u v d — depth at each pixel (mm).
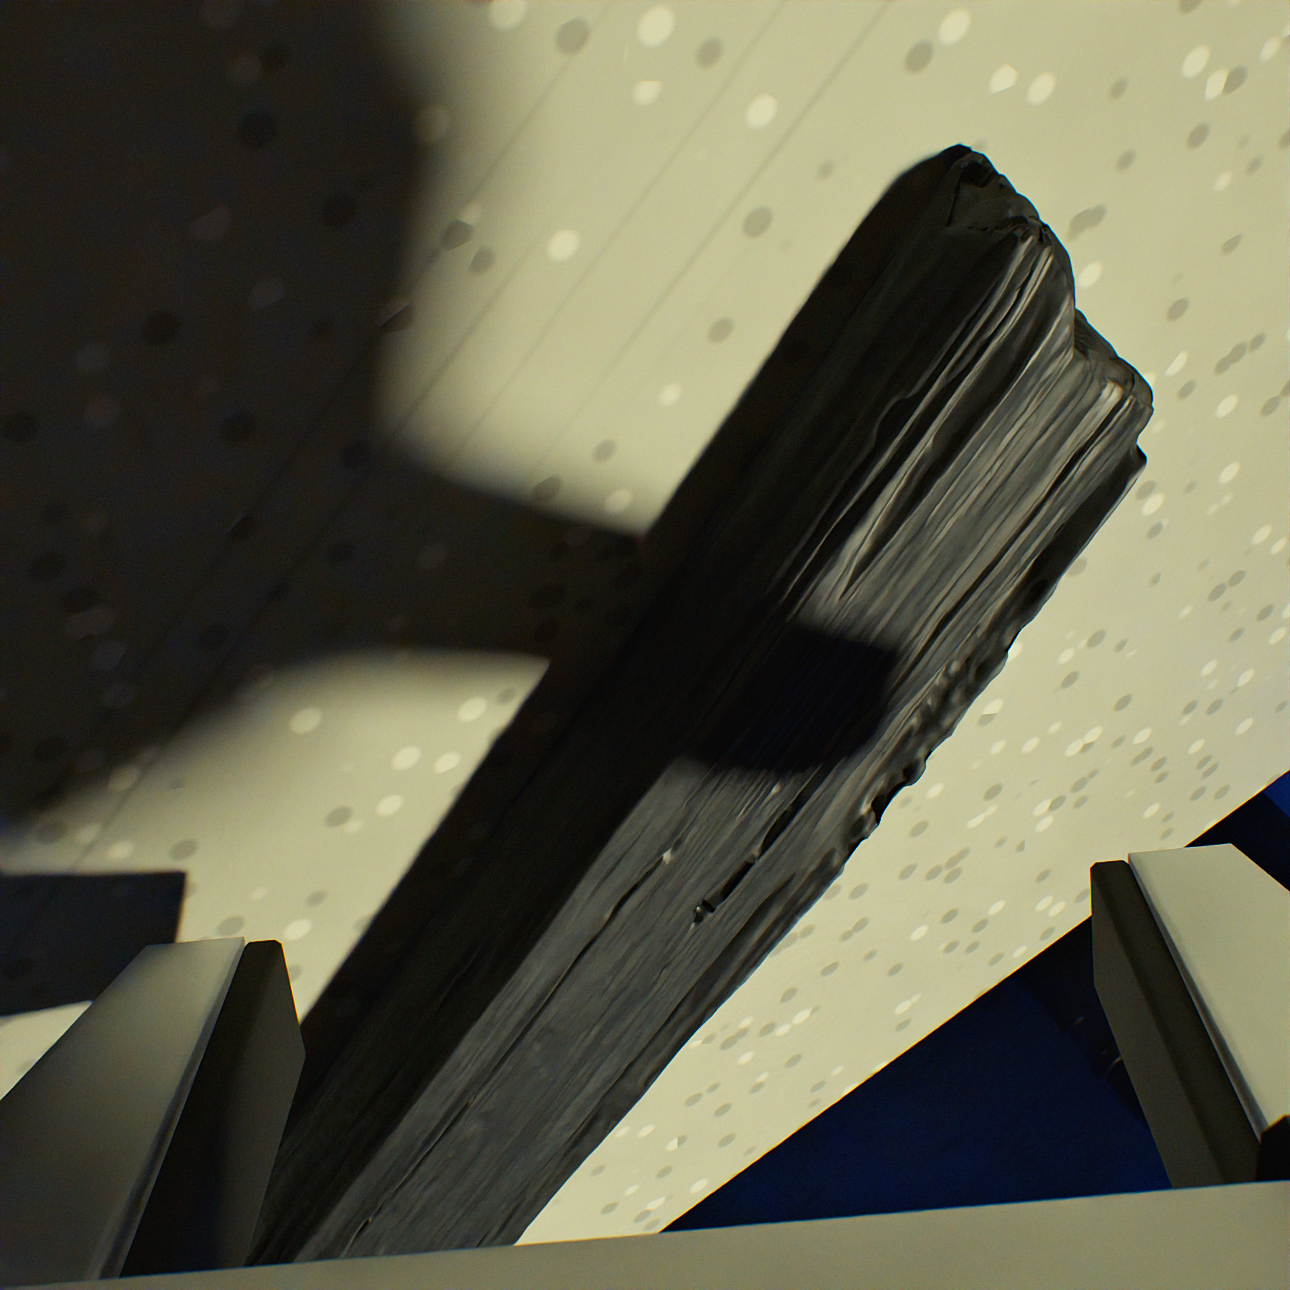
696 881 115
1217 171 114
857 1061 168
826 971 154
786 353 105
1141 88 106
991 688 139
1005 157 104
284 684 101
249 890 111
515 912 114
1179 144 110
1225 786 170
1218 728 162
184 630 95
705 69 89
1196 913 95
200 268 82
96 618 92
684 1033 125
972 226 98
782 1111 167
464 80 83
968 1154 2832
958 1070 2611
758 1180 2511
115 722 97
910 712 116
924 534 105
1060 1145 3007
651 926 115
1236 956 90
